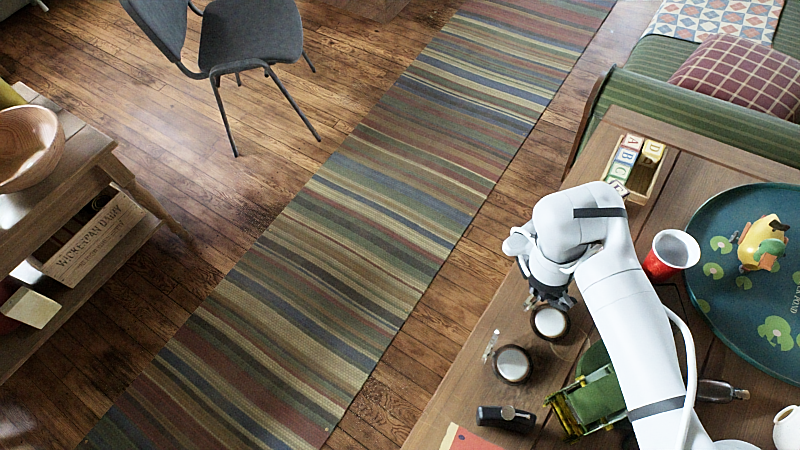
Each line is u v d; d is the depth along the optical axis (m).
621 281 0.474
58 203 1.450
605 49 2.314
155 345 1.763
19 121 1.437
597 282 0.488
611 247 0.497
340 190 2.036
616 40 2.338
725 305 0.867
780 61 1.386
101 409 1.661
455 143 2.103
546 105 2.163
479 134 2.116
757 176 1.003
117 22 2.850
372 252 1.865
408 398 1.575
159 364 1.719
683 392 0.413
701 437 0.390
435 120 2.185
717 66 1.403
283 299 1.801
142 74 2.576
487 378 0.848
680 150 1.060
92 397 1.686
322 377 1.635
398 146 2.128
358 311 1.745
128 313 1.843
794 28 1.632
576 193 0.530
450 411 0.826
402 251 1.854
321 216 1.977
